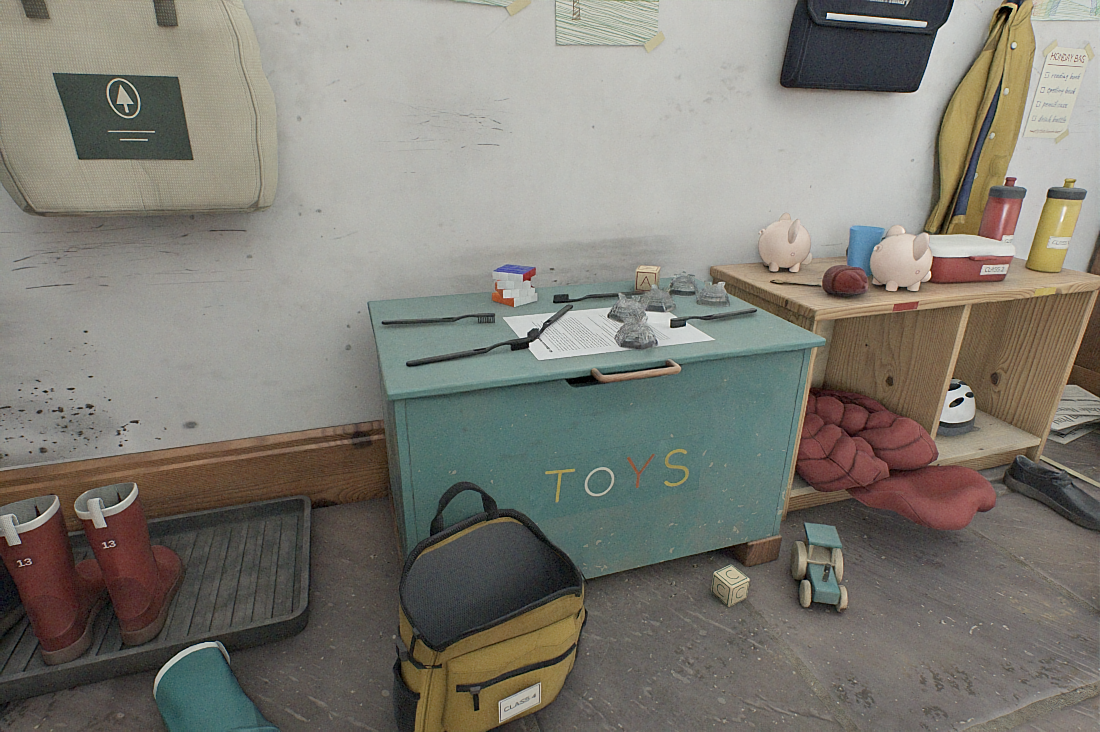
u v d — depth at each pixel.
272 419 1.252
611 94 1.234
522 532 0.885
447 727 0.800
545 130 1.218
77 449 1.156
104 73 0.873
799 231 1.328
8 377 1.078
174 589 1.062
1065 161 1.692
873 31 1.281
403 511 0.905
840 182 1.483
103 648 0.969
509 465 0.927
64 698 0.902
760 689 0.929
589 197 1.296
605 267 1.366
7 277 1.026
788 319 1.203
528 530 0.886
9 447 1.118
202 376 1.180
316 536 1.249
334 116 1.093
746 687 0.932
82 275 1.058
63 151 0.897
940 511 1.127
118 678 0.935
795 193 1.454
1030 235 1.752
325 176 1.123
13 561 0.857
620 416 0.960
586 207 1.302
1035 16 1.486
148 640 0.972
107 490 0.953
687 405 0.994
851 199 1.511
